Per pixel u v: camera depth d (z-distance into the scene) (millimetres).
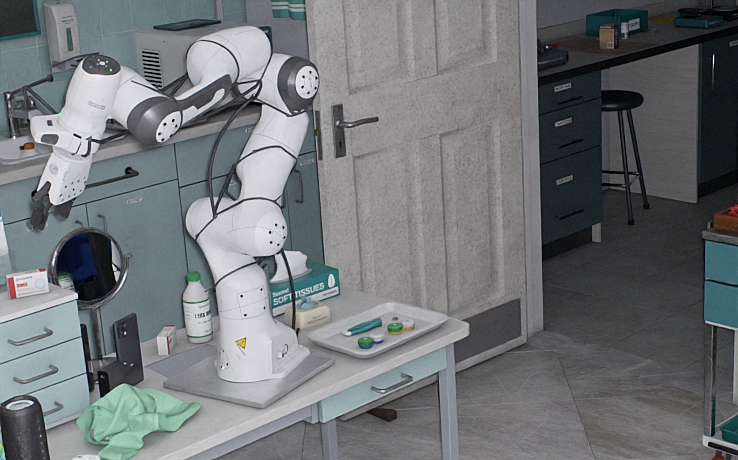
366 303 3316
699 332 5009
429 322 3150
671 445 4128
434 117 4445
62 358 2679
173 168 4900
